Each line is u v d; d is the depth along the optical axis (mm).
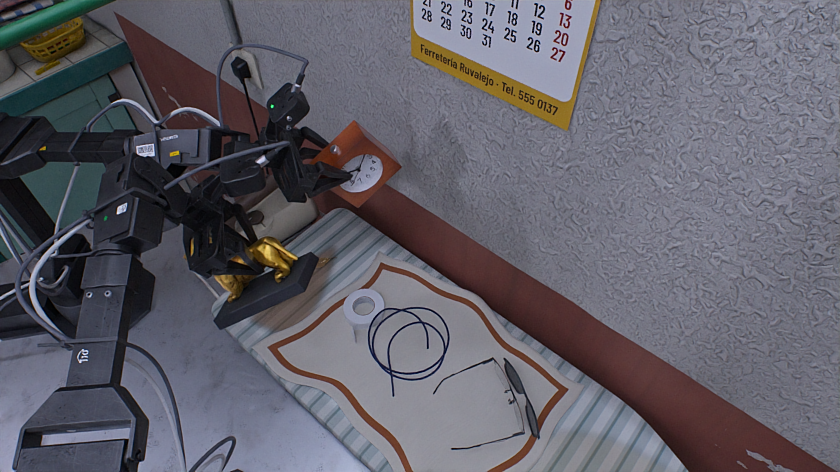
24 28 116
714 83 522
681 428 890
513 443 859
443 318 1007
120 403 483
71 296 991
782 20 452
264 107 1231
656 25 526
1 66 1457
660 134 594
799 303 602
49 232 919
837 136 476
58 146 731
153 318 1064
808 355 636
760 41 473
